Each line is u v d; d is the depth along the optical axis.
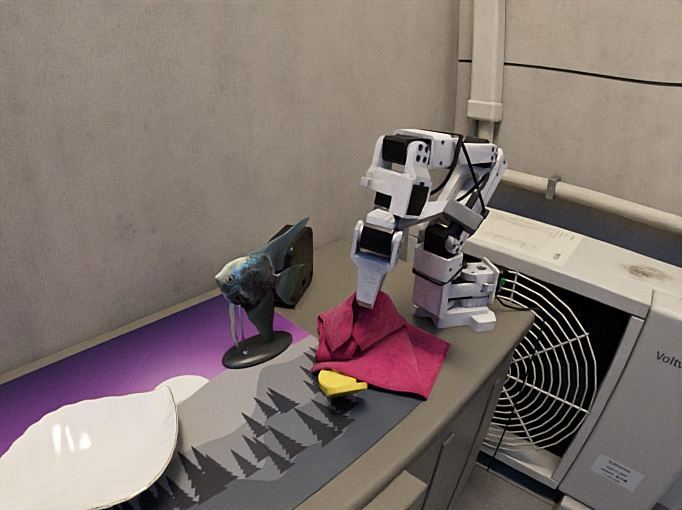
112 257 0.474
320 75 0.633
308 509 0.271
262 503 0.273
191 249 0.562
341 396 0.390
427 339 0.470
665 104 0.609
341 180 0.751
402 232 0.358
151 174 0.482
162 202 0.507
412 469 0.378
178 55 0.451
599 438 0.598
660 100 0.614
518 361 0.747
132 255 0.495
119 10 0.372
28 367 0.391
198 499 0.270
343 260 0.690
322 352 0.428
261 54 0.540
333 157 0.717
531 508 0.716
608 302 0.543
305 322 0.516
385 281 0.621
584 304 0.643
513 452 0.782
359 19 0.651
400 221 0.367
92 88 0.386
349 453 0.324
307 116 0.643
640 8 0.587
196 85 0.486
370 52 0.698
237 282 0.398
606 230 0.787
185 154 0.509
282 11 0.536
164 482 0.281
